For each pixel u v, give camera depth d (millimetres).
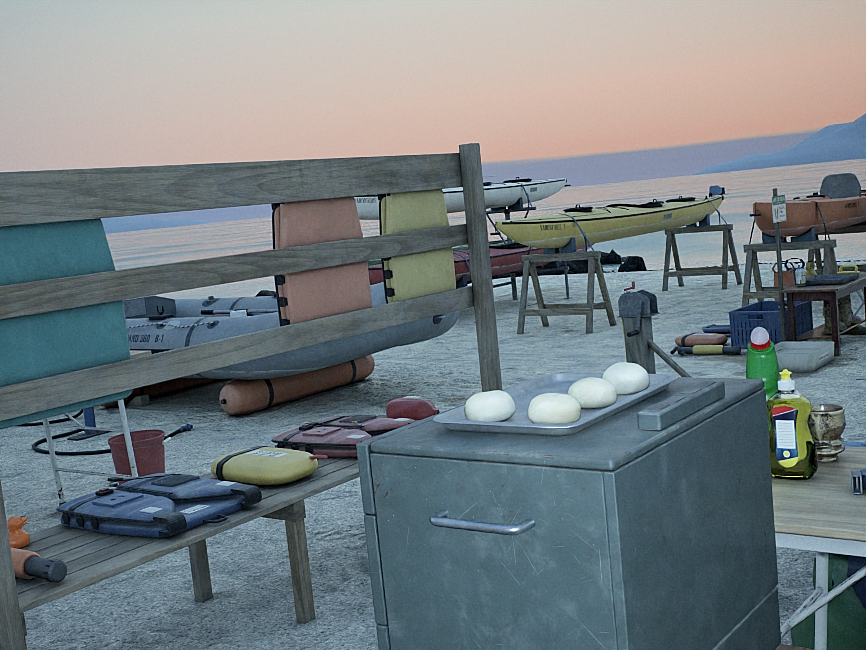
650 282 13752
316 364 6803
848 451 2177
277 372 6894
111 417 7709
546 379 1607
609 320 9947
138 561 2935
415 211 3928
